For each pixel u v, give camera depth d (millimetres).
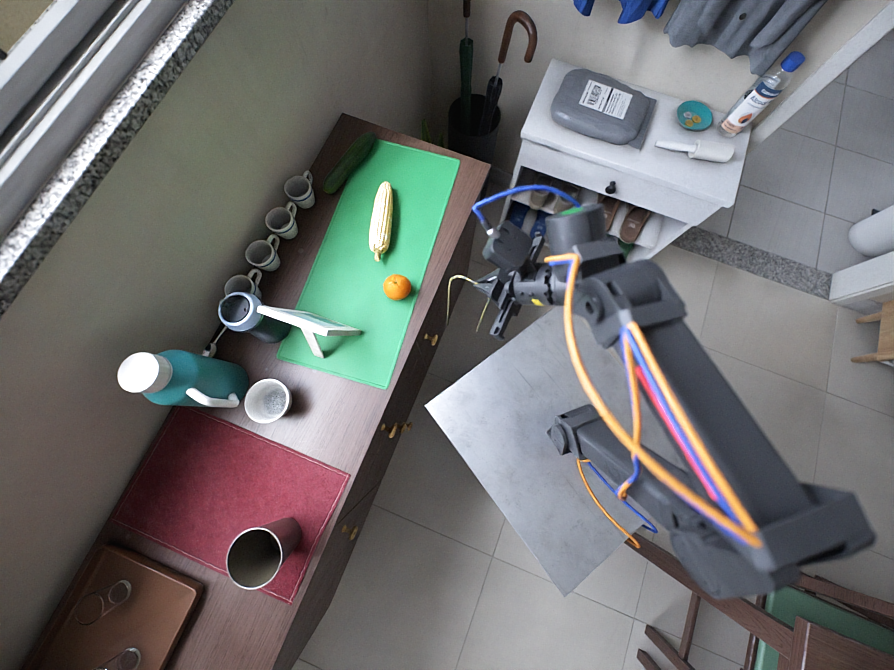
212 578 623
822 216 1728
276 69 643
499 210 1708
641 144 1020
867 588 1350
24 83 385
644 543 1227
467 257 1205
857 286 1520
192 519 642
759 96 903
